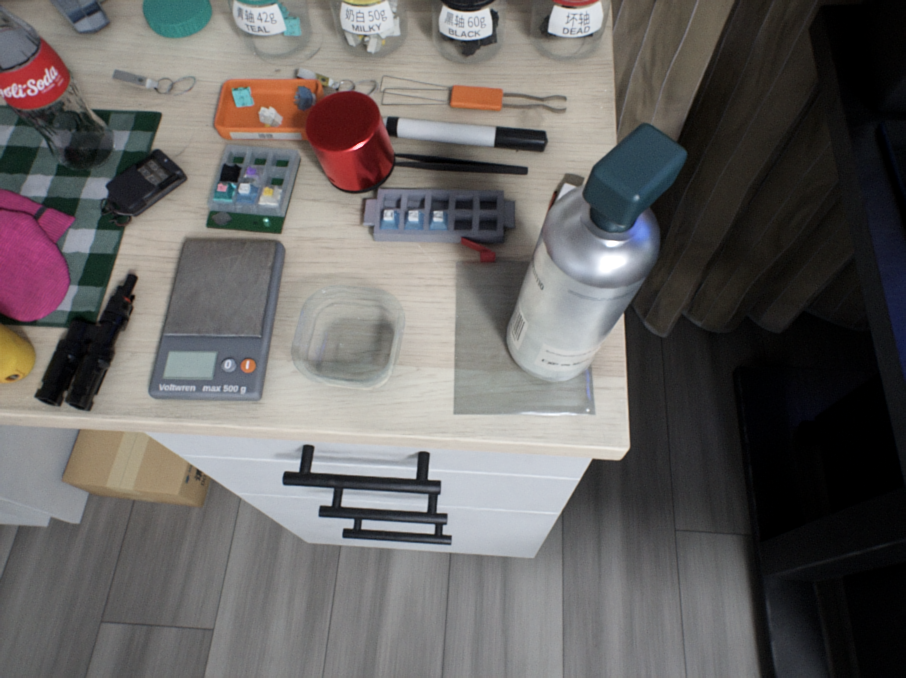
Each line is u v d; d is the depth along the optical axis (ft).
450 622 3.622
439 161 1.867
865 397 3.315
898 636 2.985
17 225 1.776
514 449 1.574
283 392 1.605
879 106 1.867
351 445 1.800
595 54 2.034
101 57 2.099
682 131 2.959
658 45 2.394
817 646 3.393
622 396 1.571
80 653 3.628
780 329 4.102
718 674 3.476
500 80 2.004
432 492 1.755
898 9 1.796
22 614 3.722
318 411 1.582
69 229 1.824
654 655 3.522
